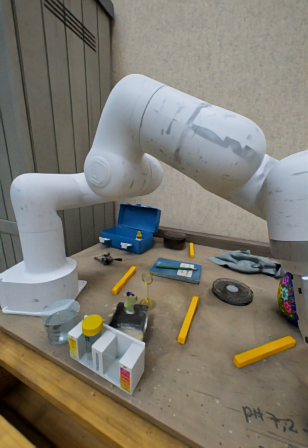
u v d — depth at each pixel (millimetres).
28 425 325
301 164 162
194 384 263
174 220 897
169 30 710
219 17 640
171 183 857
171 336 340
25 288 357
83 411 239
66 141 670
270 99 638
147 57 766
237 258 645
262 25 601
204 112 182
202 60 691
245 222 769
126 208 865
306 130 620
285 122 637
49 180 356
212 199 800
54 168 643
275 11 581
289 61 596
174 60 728
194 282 513
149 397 245
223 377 274
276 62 609
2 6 453
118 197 267
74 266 425
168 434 221
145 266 599
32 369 287
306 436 214
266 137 669
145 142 218
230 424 221
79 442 296
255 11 599
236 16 621
